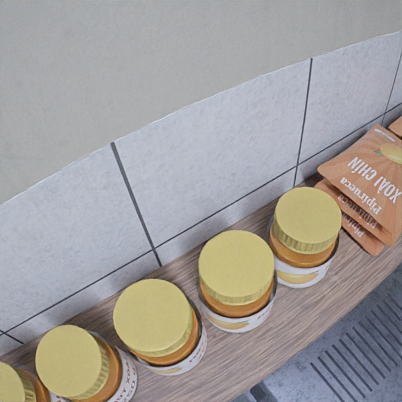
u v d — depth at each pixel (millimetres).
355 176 357
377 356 590
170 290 267
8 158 192
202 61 234
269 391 581
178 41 211
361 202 344
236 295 260
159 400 292
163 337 242
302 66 295
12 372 221
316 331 325
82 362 230
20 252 247
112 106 217
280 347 319
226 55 242
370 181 348
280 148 366
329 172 372
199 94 254
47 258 270
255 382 300
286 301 350
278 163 384
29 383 229
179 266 385
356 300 341
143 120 241
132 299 263
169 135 264
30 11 140
